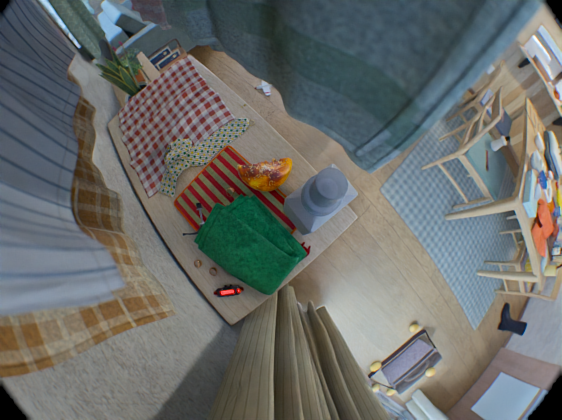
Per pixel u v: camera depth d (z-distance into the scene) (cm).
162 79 57.1
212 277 46.5
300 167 51.0
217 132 53.1
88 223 16.6
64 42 11.1
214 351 32.4
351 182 125.6
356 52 6.6
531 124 56.9
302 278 115.7
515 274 65.4
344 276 114.9
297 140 131.9
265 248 43.8
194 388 20.2
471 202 98.2
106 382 10.2
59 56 10.3
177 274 44.6
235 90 141.6
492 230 113.3
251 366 23.0
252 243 44.3
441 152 127.7
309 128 133.3
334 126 12.6
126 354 16.2
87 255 5.8
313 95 10.9
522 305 91.2
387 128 9.2
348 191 35.6
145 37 99.6
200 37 15.4
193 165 51.6
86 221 16.4
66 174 7.8
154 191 50.9
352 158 16.1
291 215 40.4
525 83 64.4
